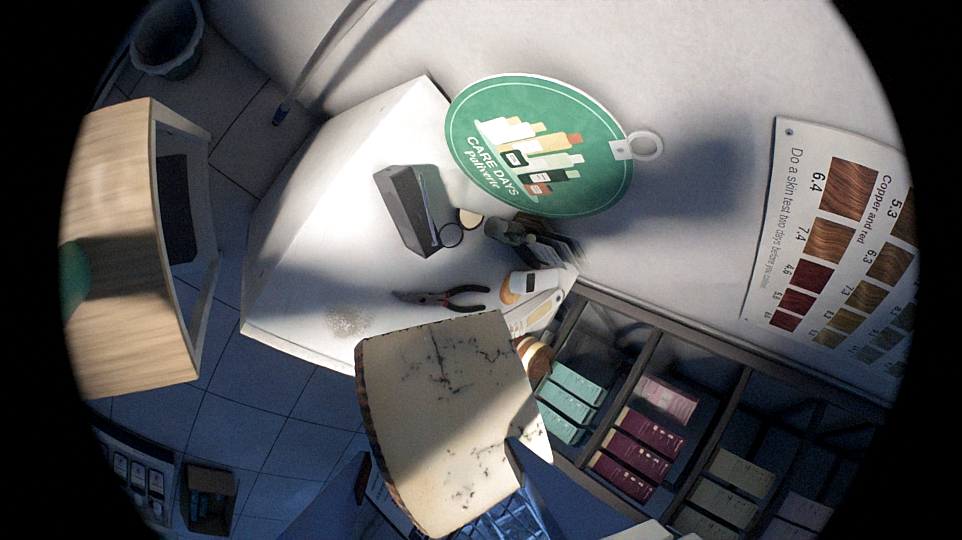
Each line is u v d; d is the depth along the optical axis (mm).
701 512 469
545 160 387
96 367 227
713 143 248
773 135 192
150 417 754
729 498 441
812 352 396
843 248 204
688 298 574
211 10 510
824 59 107
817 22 90
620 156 329
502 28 274
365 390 120
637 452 612
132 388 282
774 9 109
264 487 1177
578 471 629
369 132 385
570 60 269
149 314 300
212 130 766
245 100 808
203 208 722
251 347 1045
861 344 262
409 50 385
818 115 144
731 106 202
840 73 103
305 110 956
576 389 776
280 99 886
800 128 163
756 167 233
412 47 376
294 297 363
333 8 360
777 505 346
